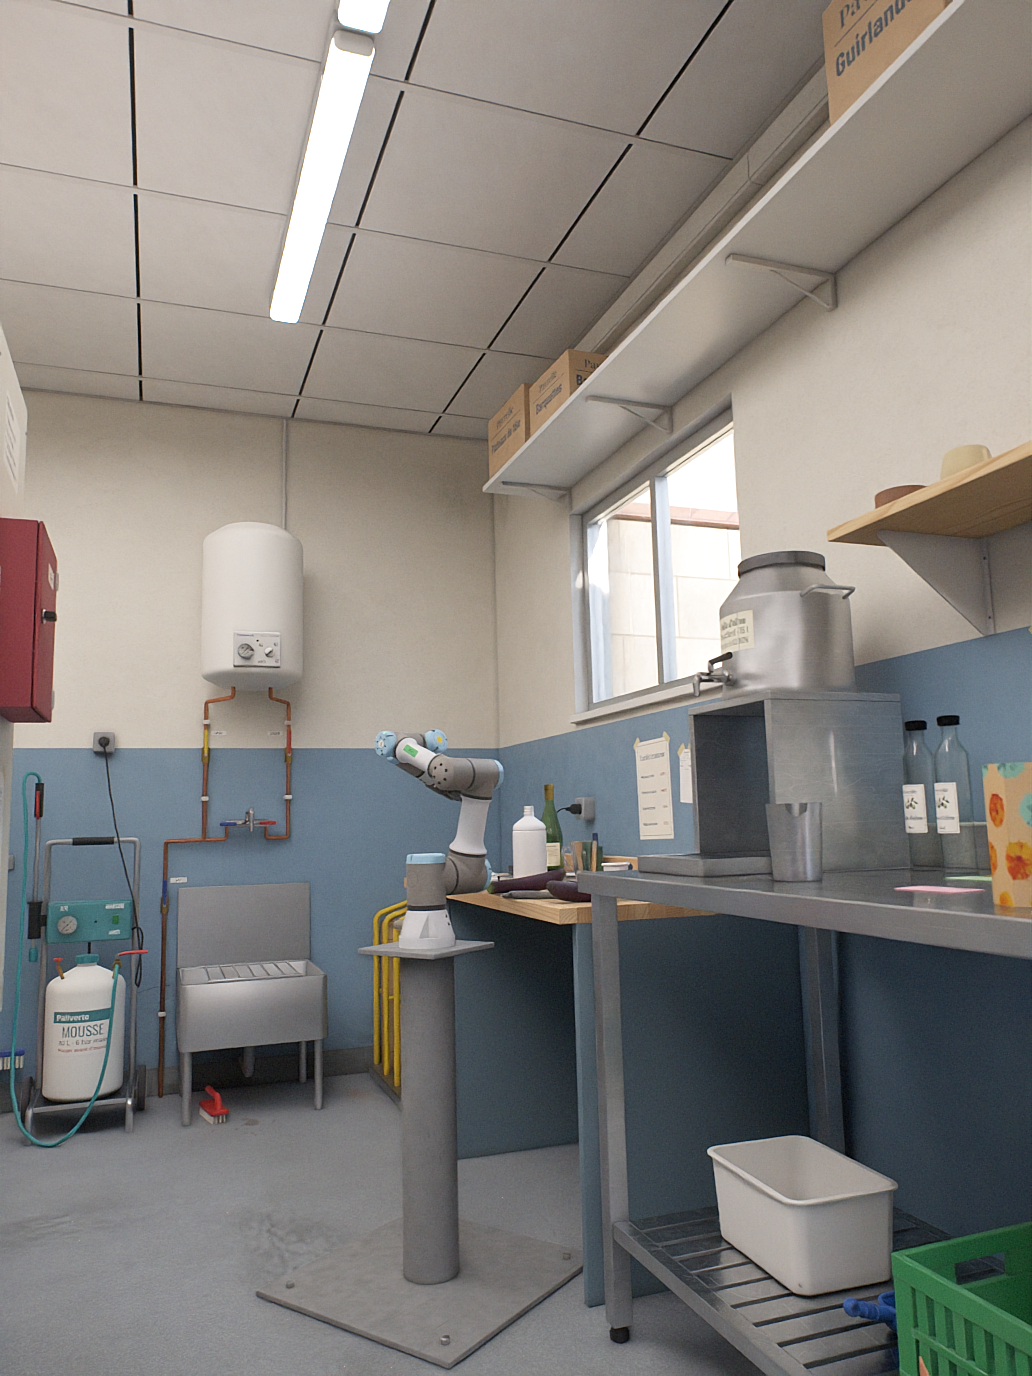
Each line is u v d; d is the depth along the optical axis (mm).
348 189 2694
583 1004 2096
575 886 2220
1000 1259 1737
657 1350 1847
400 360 3700
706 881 1644
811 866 1584
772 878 1678
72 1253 2334
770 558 1977
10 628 1847
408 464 4364
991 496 1564
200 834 3863
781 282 2257
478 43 2198
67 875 3685
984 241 1822
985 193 1822
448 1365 1798
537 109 2408
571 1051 3073
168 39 2166
